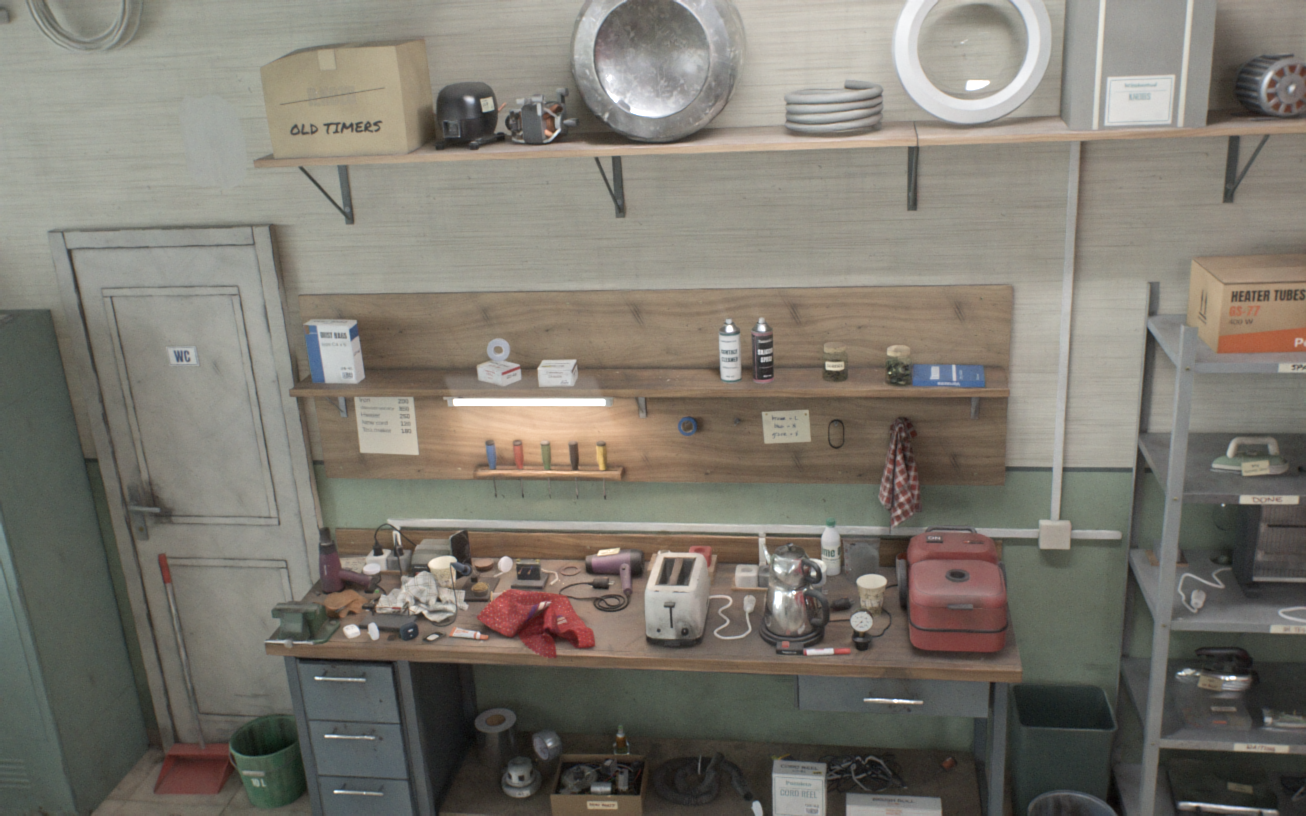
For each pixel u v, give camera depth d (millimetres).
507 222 3951
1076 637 4135
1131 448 3885
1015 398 3888
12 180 4172
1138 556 3934
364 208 4010
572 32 3408
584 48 3389
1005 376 3845
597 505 4246
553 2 3695
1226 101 3499
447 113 3562
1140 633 4094
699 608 3703
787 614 3670
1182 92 3206
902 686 3628
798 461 4049
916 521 4082
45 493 4286
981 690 3592
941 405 3909
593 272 3963
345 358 4024
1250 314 3312
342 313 4123
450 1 3742
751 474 4091
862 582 3859
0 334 4063
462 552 4216
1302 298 3283
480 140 3612
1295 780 4104
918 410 3926
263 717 4647
